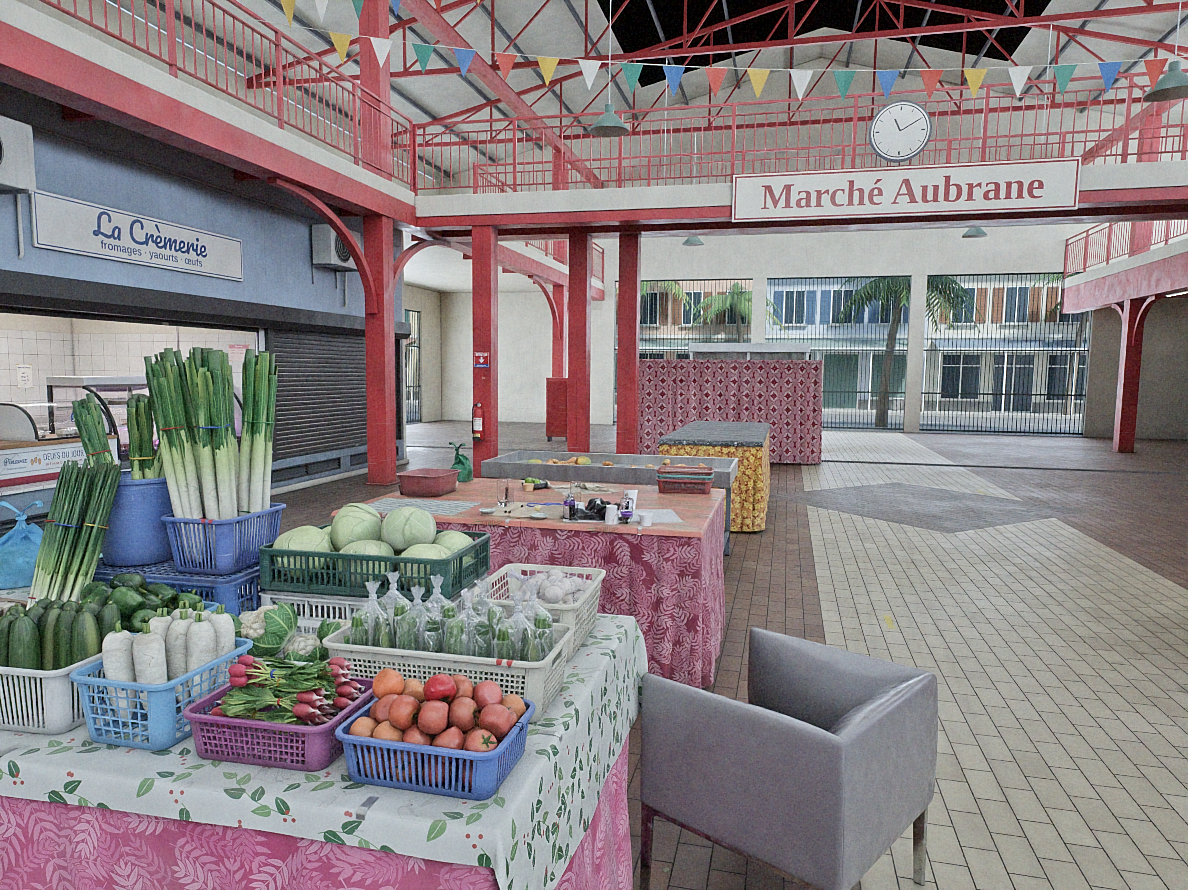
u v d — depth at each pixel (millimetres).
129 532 2479
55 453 7777
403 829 1433
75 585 2318
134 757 1652
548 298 19630
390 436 11687
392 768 1523
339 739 1531
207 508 2390
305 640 2077
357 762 1605
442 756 1495
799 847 2233
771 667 2935
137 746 1685
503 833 1408
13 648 1783
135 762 1631
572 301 12676
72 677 1682
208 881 1549
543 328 25182
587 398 12879
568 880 1837
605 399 24926
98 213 7872
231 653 1821
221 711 1644
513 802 1489
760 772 2300
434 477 4935
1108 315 21519
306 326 11030
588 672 2125
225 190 9599
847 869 2170
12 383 10379
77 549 2315
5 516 7081
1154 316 21277
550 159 24637
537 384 25397
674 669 4111
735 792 2363
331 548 2569
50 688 1723
